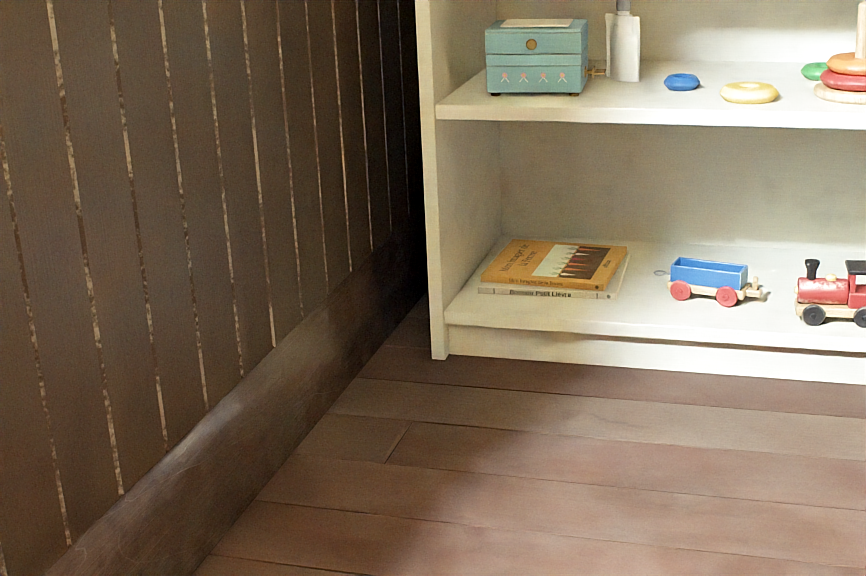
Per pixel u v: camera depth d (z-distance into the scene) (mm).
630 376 1801
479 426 1669
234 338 1436
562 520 1429
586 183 2132
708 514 1426
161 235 1253
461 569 1341
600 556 1353
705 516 1422
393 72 1945
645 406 1705
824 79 1676
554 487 1503
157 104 1229
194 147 1311
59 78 1064
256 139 1462
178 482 1307
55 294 1076
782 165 2026
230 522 1440
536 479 1523
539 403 1729
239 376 1455
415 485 1522
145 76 1203
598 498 1473
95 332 1146
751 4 1952
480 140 2019
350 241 1800
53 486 1087
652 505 1452
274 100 1505
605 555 1355
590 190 2135
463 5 1870
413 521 1441
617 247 2039
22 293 1026
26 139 1021
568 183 2141
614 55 1856
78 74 1089
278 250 1545
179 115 1275
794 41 1953
